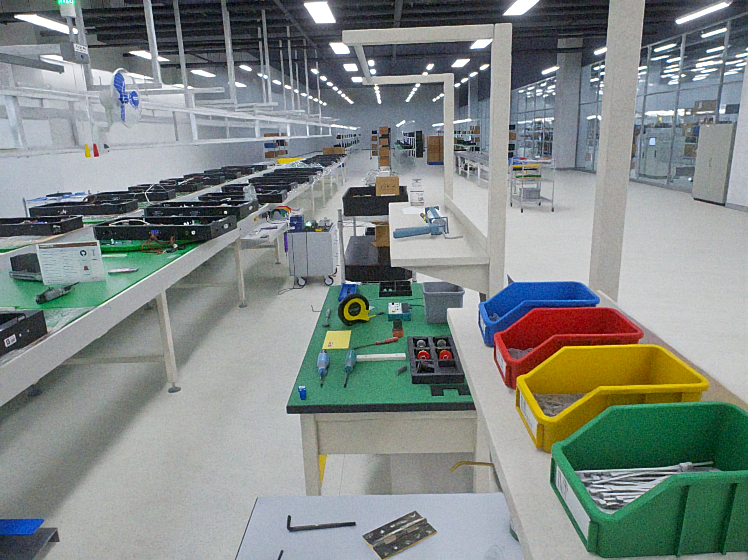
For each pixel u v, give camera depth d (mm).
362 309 2071
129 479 2483
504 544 979
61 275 2828
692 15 7693
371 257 3339
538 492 480
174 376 3312
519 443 555
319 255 5413
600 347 601
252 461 2587
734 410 465
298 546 992
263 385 3373
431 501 1099
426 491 2032
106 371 3663
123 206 5475
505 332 741
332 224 5742
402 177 18318
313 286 5536
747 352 3598
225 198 5889
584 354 603
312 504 1103
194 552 2031
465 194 12893
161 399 3239
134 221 4225
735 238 7061
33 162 10592
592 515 393
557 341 644
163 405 3165
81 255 2817
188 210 4680
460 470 2150
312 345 1884
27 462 2645
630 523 392
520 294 866
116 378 3549
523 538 435
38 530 2090
